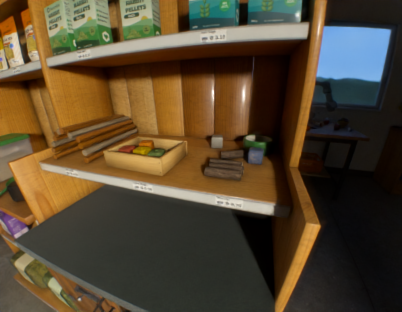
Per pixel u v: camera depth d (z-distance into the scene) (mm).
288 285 305
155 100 759
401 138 1829
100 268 416
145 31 483
